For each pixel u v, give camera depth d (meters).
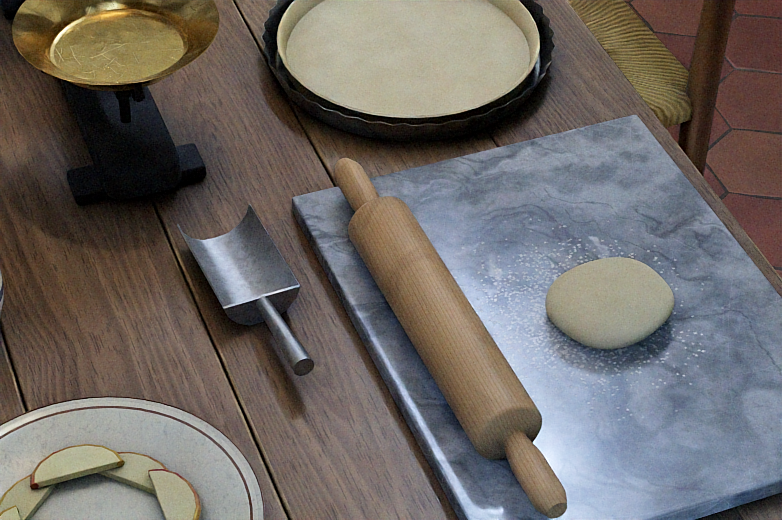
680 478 1.412
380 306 1.546
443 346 1.443
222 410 1.482
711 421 1.455
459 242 1.605
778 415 1.461
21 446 1.432
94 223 1.644
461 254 1.594
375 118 1.726
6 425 1.439
